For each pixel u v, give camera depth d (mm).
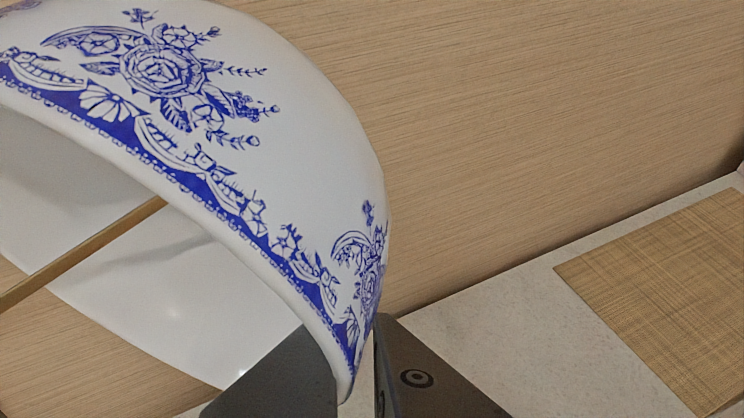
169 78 93
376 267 124
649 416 324
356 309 114
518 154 344
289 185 99
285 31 209
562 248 421
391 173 295
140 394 315
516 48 278
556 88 318
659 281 400
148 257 195
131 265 192
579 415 323
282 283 93
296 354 123
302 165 103
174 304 193
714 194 475
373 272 121
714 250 425
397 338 137
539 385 336
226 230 87
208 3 118
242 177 92
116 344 277
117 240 190
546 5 269
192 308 193
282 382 111
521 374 340
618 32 312
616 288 393
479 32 259
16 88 83
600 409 326
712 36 365
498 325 366
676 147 454
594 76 329
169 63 96
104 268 187
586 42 303
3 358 247
